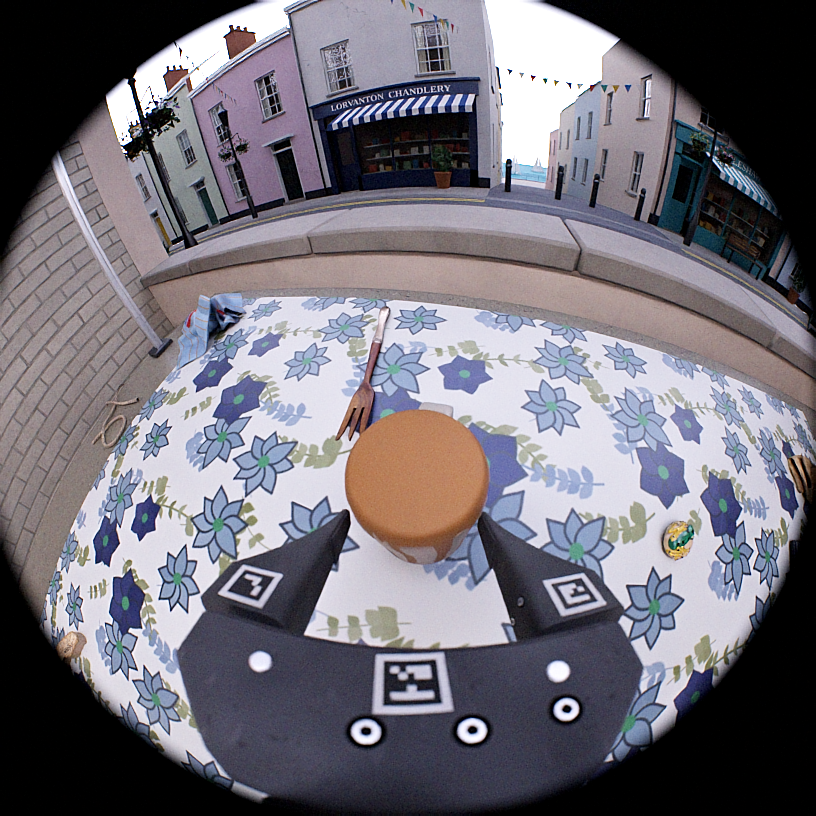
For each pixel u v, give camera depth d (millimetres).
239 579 74
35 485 452
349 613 184
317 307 489
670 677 80
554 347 354
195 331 464
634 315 432
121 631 140
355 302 481
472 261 505
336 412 322
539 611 63
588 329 376
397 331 408
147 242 851
